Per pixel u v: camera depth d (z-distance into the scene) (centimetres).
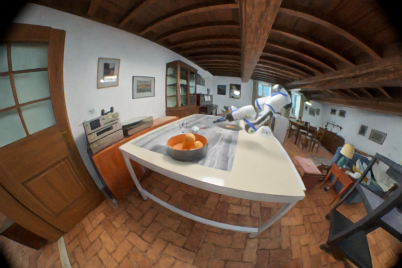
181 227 75.7
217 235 68.2
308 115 342.9
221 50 170.3
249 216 84.2
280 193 31.6
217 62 257.8
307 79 133.0
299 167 99.2
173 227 74.4
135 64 96.9
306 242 28.9
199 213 93.0
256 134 99.8
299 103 343.5
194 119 151.8
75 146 44.6
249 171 47.4
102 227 44.8
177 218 85.1
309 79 124.5
